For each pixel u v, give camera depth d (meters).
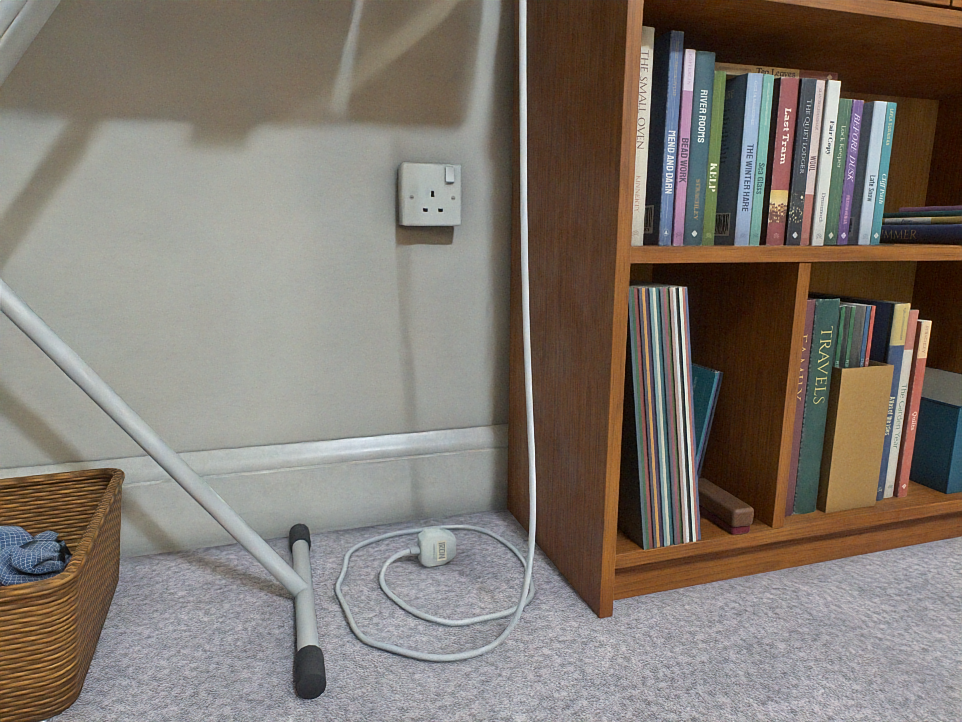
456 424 1.029
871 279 1.199
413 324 0.976
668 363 0.727
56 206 0.809
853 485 0.875
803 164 0.795
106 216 0.827
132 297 0.854
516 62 0.914
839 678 0.661
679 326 0.723
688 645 0.713
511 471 1.032
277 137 0.870
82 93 0.794
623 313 0.692
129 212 0.834
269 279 0.902
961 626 0.750
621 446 0.773
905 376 0.888
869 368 0.843
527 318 0.641
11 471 0.844
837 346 0.843
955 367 1.165
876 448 0.875
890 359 0.870
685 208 0.759
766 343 0.815
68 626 0.587
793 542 0.872
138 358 0.870
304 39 0.857
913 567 0.883
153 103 0.819
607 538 0.741
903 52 0.863
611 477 0.727
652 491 0.753
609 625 0.749
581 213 0.747
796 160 0.791
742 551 0.847
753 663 0.684
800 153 0.791
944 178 1.166
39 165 0.795
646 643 0.716
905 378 0.889
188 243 0.862
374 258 0.940
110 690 0.638
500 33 0.933
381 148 0.914
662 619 0.761
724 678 0.660
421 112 0.921
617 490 0.733
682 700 0.629
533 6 0.846
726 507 0.808
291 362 0.933
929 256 0.812
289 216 0.894
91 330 0.847
